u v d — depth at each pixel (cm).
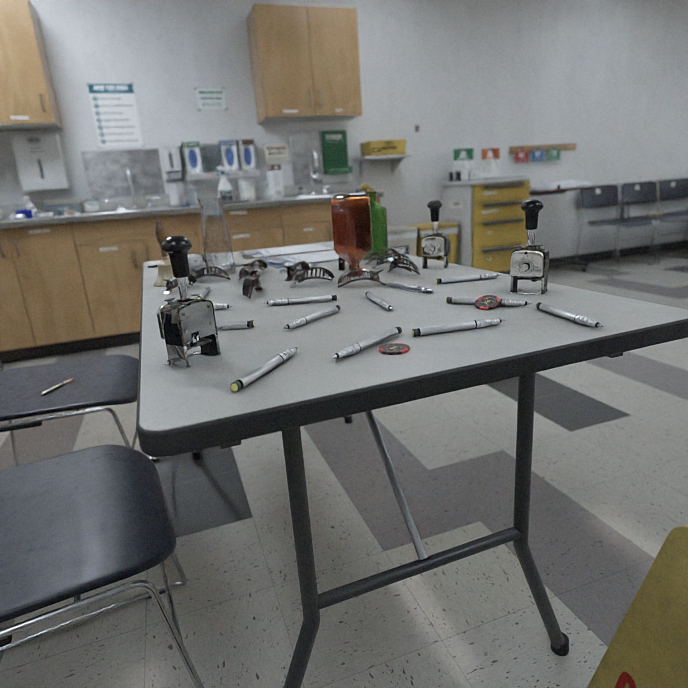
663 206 557.4
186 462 189.4
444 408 218.5
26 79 312.4
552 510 147.3
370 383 54.3
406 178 447.7
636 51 494.5
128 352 335.5
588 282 443.8
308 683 100.9
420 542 84.8
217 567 134.4
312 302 95.0
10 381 156.0
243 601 122.5
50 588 69.0
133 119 365.4
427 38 422.3
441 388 56.7
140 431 47.6
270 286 115.6
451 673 100.8
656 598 50.4
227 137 389.8
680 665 46.6
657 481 157.2
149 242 335.5
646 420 195.5
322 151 416.5
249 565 134.3
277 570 131.8
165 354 70.0
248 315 89.2
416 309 84.7
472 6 428.3
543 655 103.2
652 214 511.1
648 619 50.9
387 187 443.9
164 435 46.8
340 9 363.1
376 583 80.5
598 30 474.5
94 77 351.3
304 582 75.2
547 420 201.2
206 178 384.3
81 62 346.6
